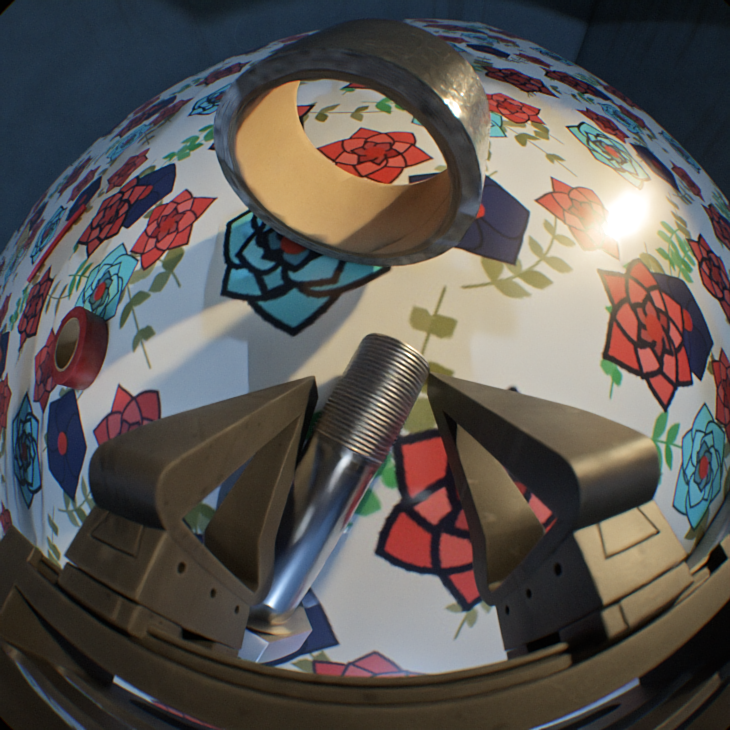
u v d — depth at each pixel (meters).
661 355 0.106
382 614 0.088
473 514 0.064
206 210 0.146
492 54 0.218
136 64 0.216
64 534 0.098
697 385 0.099
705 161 0.309
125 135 0.225
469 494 0.067
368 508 0.101
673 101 0.272
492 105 0.166
